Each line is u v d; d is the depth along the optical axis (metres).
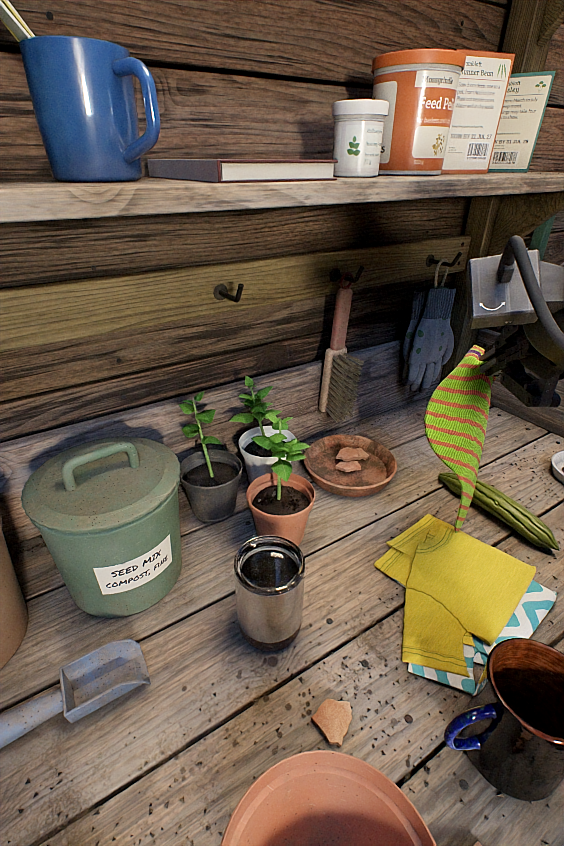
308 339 0.776
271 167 0.391
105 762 0.389
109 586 0.476
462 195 0.514
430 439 0.499
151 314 0.567
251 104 0.557
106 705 0.430
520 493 0.705
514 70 0.699
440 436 0.495
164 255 0.581
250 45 0.527
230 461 0.663
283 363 0.769
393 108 0.514
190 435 0.612
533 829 0.351
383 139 0.535
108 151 0.359
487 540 0.618
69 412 0.604
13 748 0.398
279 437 0.530
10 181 0.388
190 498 0.626
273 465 0.554
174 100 0.510
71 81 0.329
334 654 0.475
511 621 0.497
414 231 0.800
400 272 0.773
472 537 0.604
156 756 0.393
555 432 0.855
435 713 0.425
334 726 0.407
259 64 0.541
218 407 0.691
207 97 0.527
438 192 0.492
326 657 0.473
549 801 0.367
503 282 0.286
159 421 0.645
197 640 0.488
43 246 0.504
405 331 0.906
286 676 0.455
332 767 0.304
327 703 0.424
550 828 0.352
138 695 0.438
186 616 0.518
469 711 0.342
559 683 0.373
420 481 0.731
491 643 0.473
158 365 0.644
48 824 0.353
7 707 0.432
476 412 0.489
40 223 0.493
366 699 0.435
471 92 0.576
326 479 0.722
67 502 0.452
